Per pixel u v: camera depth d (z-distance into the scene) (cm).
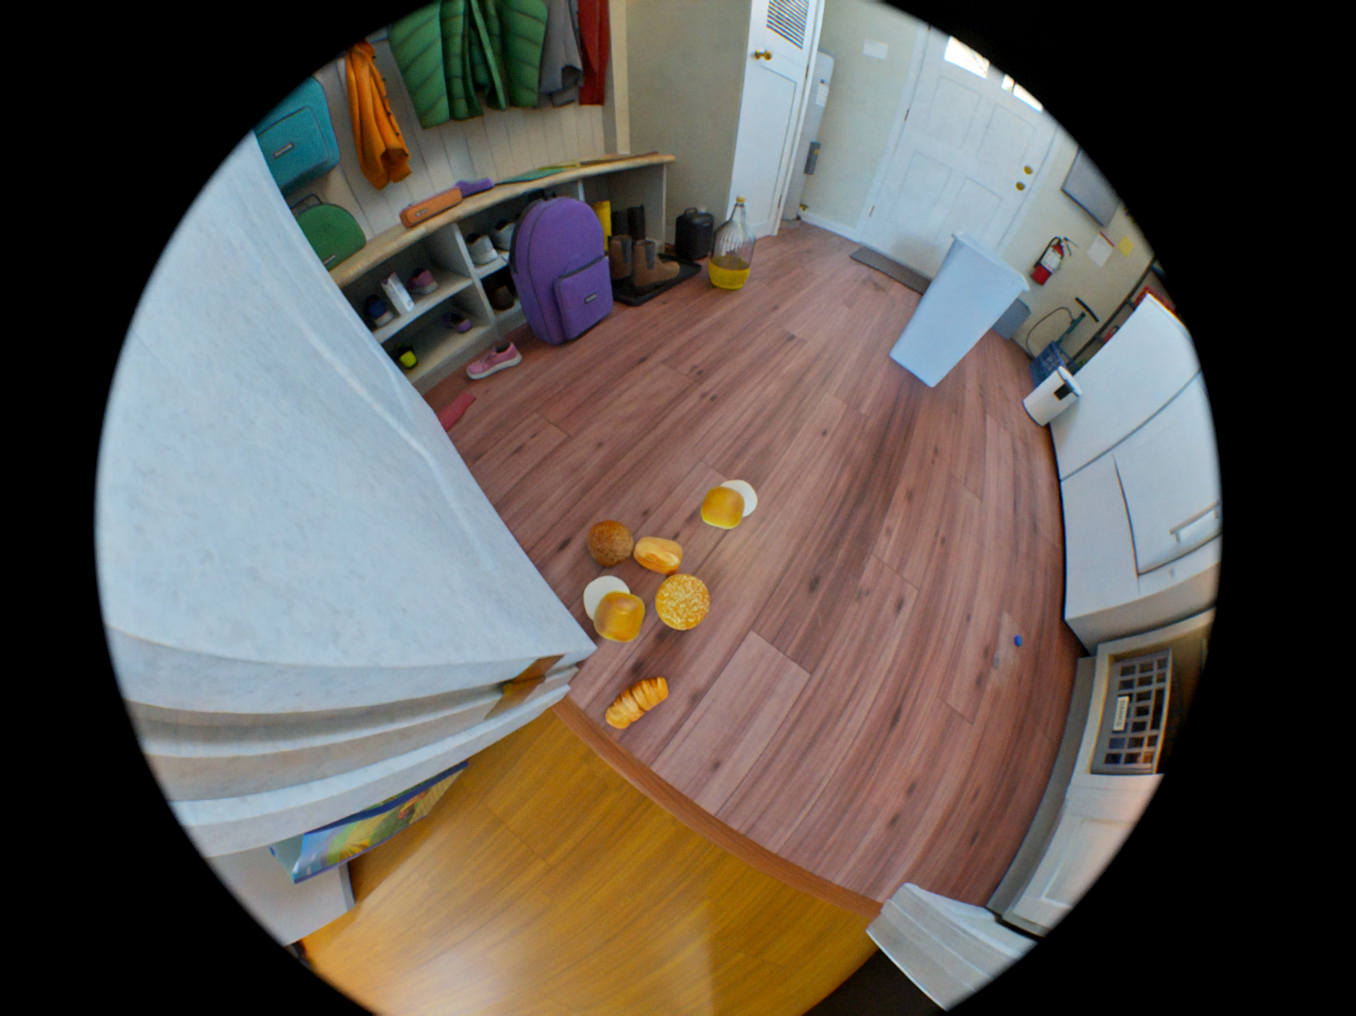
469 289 76.2
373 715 11.3
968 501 67.3
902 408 81.0
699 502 66.4
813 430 75.5
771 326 95.7
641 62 51.0
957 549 61.5
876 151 96.3
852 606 56.7
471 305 84.4
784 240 140.3
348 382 25.3
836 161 117.9
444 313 93.4
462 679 15.9
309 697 6.4
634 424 75.5
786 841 38.8
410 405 49.9
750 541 62.6
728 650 53.8
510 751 45.7
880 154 96.4
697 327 94.0
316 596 7.8
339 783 8.3
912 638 53.4
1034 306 96.0
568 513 65.2
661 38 38.2
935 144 67.7
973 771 39.5
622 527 59.3
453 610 17.8
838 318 101.5
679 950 28.9
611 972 25.7
